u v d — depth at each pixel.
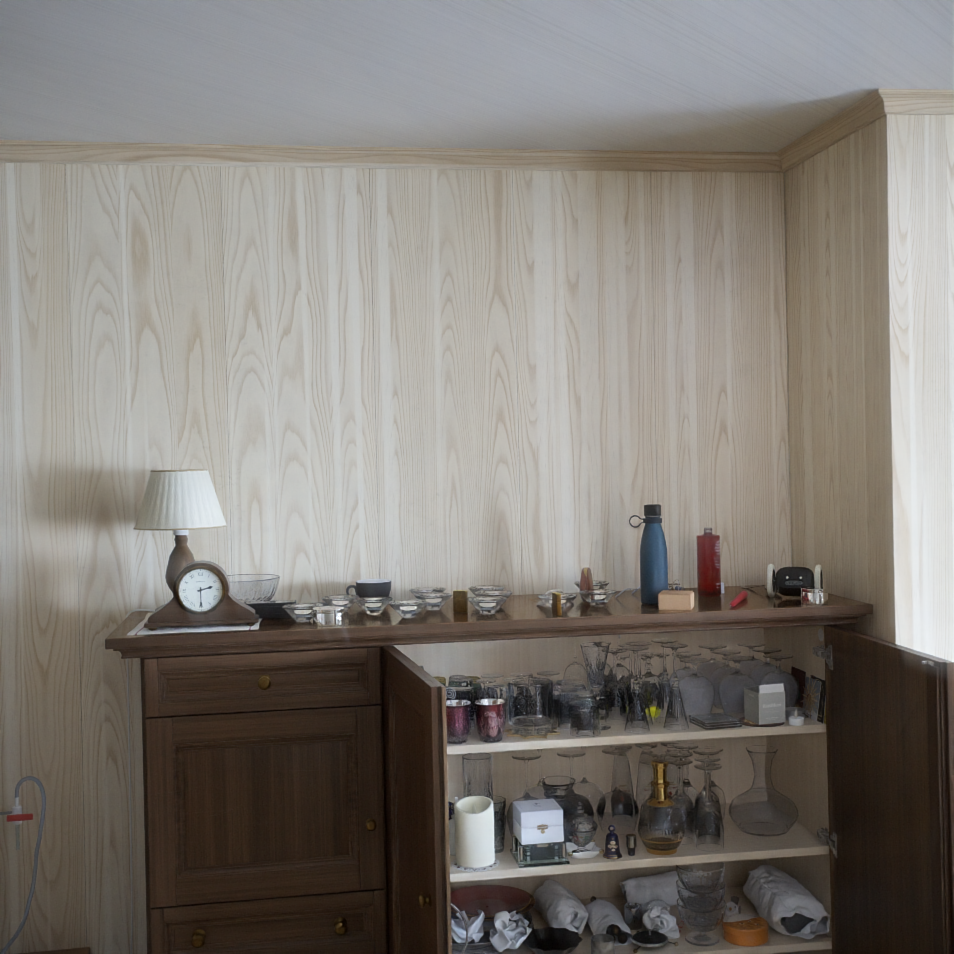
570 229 3.551
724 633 3.605
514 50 2.633
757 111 3.161
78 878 3.363
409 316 3.482
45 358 3.333
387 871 3.008
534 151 3.491
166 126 3.170
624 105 3.073
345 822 2.986
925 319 3.057
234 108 3.020
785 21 2.500
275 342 3.426
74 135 3.241
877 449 3.120
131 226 3.363
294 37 2.521
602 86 2.908
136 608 3.377
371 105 3.019
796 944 3.197
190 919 2.921
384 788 3.019
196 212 3.389
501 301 3.522
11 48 2.558
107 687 3.368
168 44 2.549
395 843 2.933
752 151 3.586
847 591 3.308
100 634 3.363
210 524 3.164
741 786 3.618
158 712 2.904
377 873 2.988
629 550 3.589
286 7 2.354
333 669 2.975
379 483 3.475
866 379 3.169
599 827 3.404
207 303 3.396
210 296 3.397
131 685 3.378
